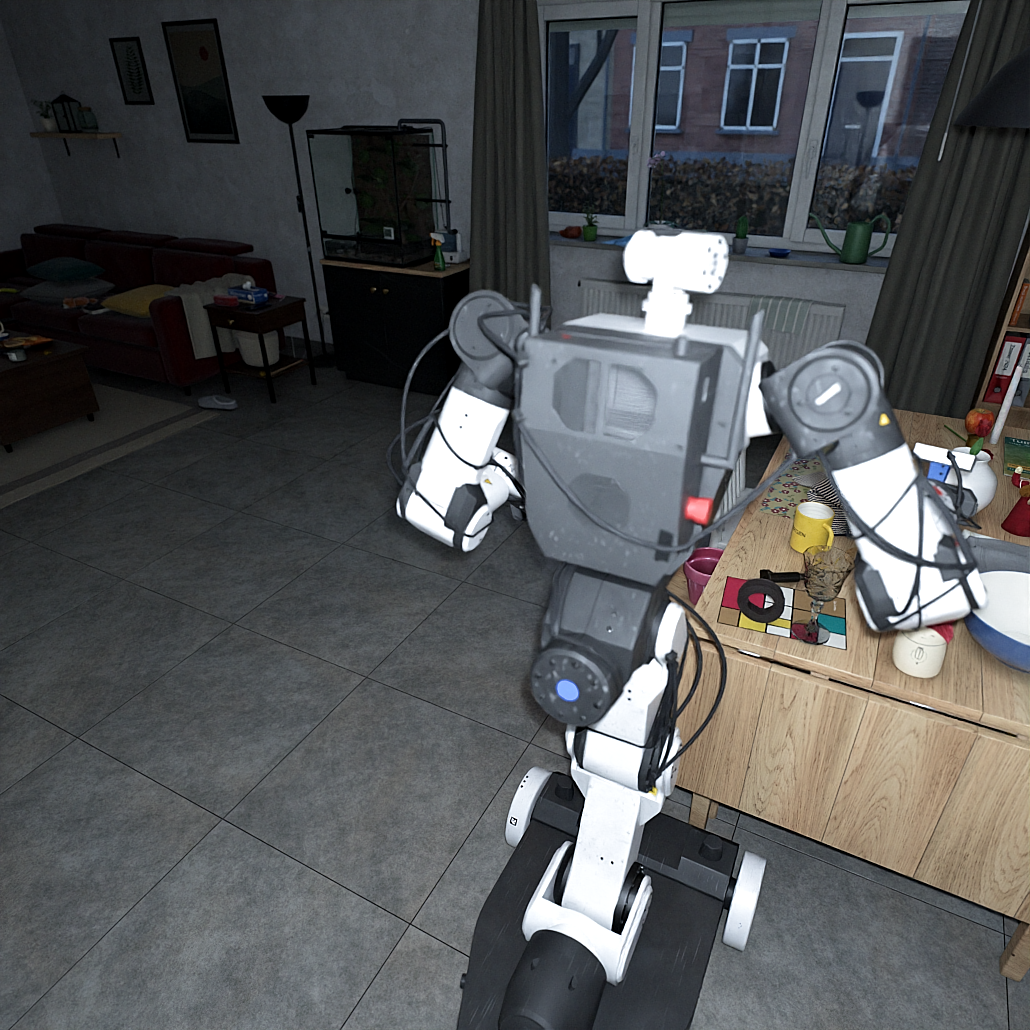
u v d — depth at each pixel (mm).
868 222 3348
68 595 2758
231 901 1705
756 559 1599
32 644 2512
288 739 2133
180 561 2954
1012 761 1191
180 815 1910
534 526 920
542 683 928
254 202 5044
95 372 4994
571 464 834
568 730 1317
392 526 3183
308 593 2758
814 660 1313
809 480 1885
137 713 2227
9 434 3794
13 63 5513
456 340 942
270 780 2005
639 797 1320
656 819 1669
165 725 2184
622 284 3965
